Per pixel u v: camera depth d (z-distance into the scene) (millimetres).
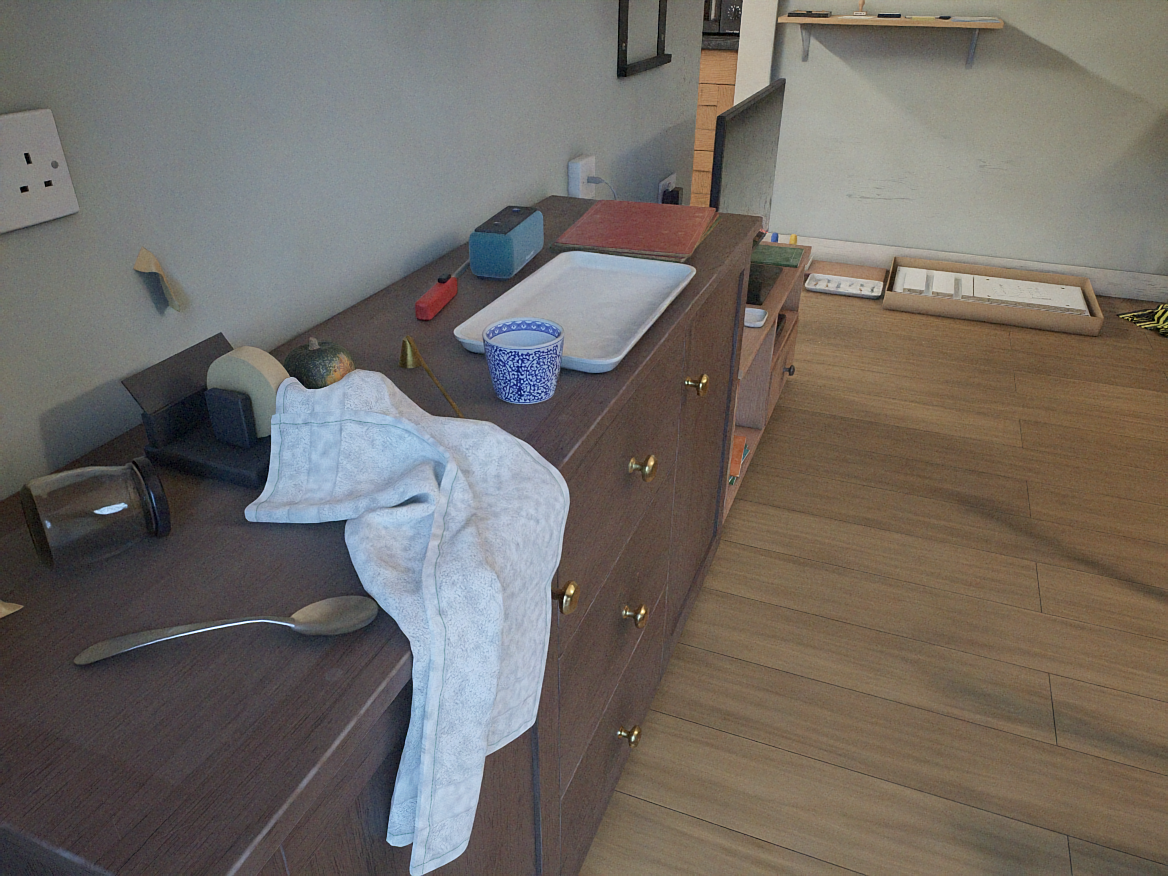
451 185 1329
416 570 623
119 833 444
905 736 1509
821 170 3723
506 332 906
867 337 3122
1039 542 2018
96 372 794
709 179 3994
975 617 1785
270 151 950
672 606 1490
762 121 2124
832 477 2269
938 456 2369
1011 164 3442
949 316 3295
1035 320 3186
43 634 575
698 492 1563
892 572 1916
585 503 901
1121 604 1824
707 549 1777
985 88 3355
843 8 3411
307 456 715
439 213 1311
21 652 560
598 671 1088
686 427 1313
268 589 617
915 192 3623
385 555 631
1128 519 2104
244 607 600
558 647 911
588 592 976
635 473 1074
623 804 1384
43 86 696
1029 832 1343
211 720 511
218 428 757
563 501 746
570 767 1048
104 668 548
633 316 1089
